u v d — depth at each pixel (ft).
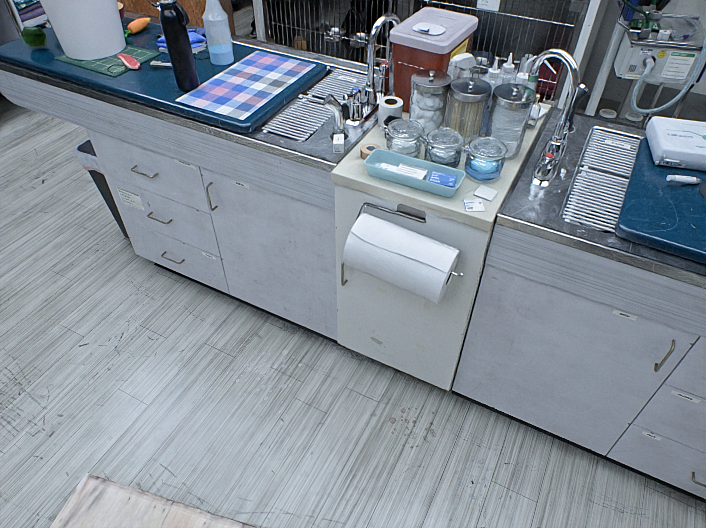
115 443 5.930
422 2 10.162
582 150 4.904
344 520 5.352
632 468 5.749
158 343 6.940
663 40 7.756
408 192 4.410
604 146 4.982
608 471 5.743
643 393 4.744
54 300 7.470
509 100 4.375
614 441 5.354
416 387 6.488
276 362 6.738
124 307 7.386
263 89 5.533
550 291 4.502
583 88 4.911
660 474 5.342
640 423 5.009
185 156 5.643
